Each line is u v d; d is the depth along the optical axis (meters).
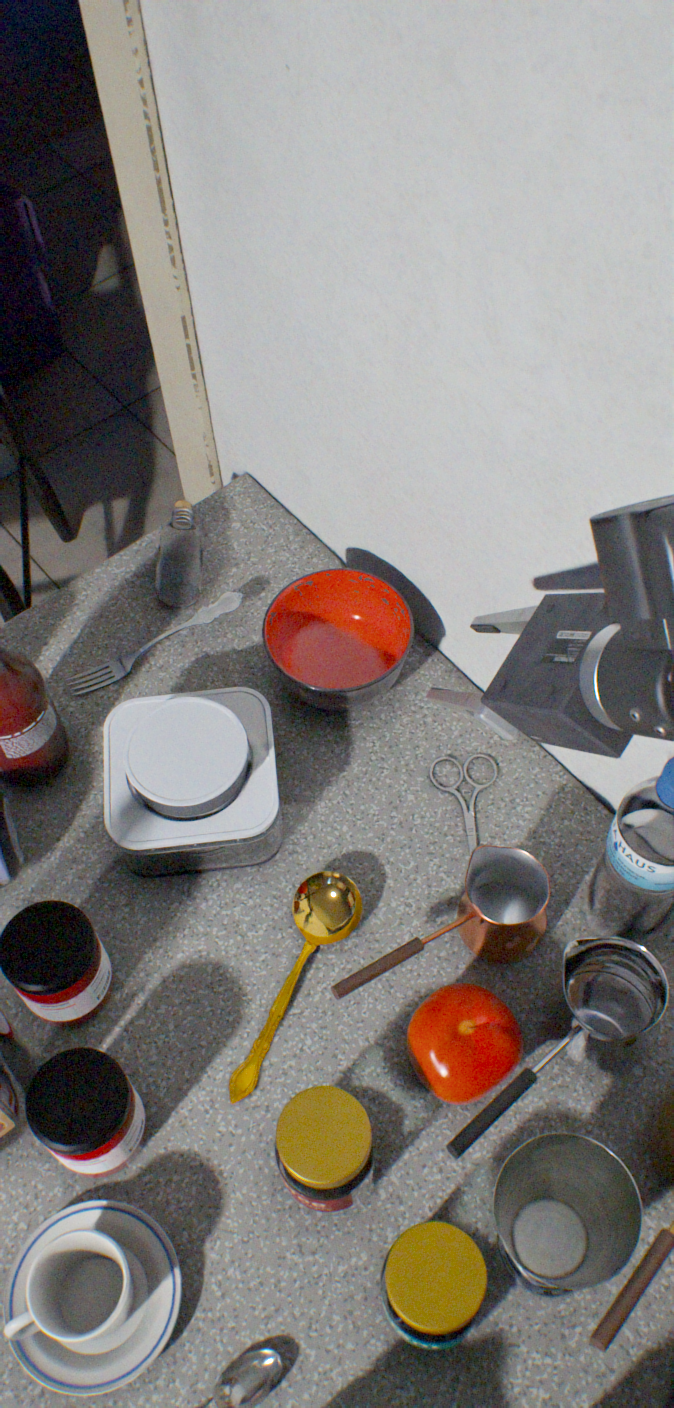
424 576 1.002
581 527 0.783
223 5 0.769
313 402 0.983
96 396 2.507
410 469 0.919
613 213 0.606
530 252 0.672
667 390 0.648
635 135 0.567
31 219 2.316
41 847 0.973
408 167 0.714
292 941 0.924
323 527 1.109
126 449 2.426
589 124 0.586
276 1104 0.862
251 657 1.060
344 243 0.814
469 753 1.002
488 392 0.780
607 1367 0.769
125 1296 0.747
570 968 0.836
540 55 0.585
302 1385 0.770
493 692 0.677
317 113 0.755
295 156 0.802
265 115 0.802
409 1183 0.831
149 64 0.884
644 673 0.552
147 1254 0.805
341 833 0.969
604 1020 0.880
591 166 0.600
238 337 1.025
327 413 0.974
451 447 0.854
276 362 0.995
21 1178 0.842
